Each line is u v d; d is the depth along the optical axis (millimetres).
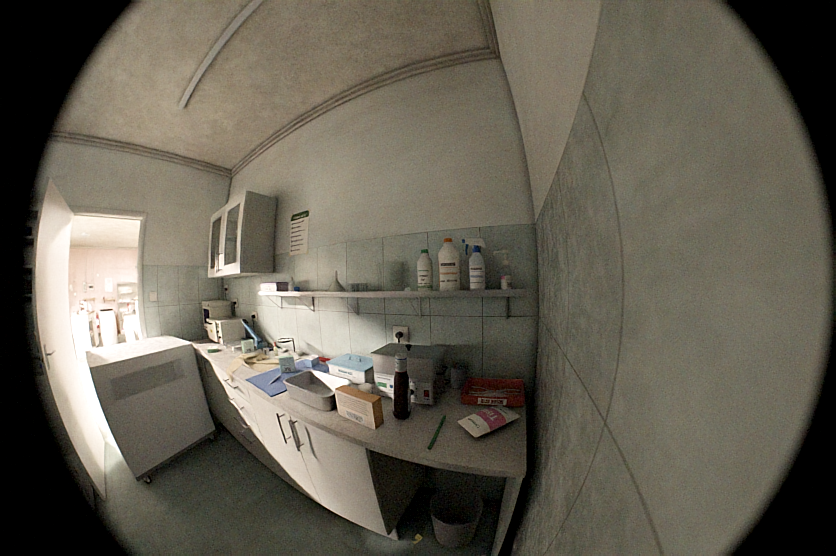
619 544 57
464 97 1006
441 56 990
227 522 463
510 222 959
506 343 973
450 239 966
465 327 1037
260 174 1658
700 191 62
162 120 678
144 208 962
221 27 342
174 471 563
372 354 887
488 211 992
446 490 863
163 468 508
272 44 643
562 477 274
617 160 159
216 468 844
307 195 1391
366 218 1214
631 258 163
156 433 570
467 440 592
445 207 1060
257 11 374
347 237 1260
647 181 117
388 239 1167
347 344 1276
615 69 99
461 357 1045
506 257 902
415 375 829
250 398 920
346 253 1264
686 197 76
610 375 197
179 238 1406
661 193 103
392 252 1159
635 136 115
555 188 459
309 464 769
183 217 1425
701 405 54
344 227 1268
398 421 712
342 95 1250
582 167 263
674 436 68
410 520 854
